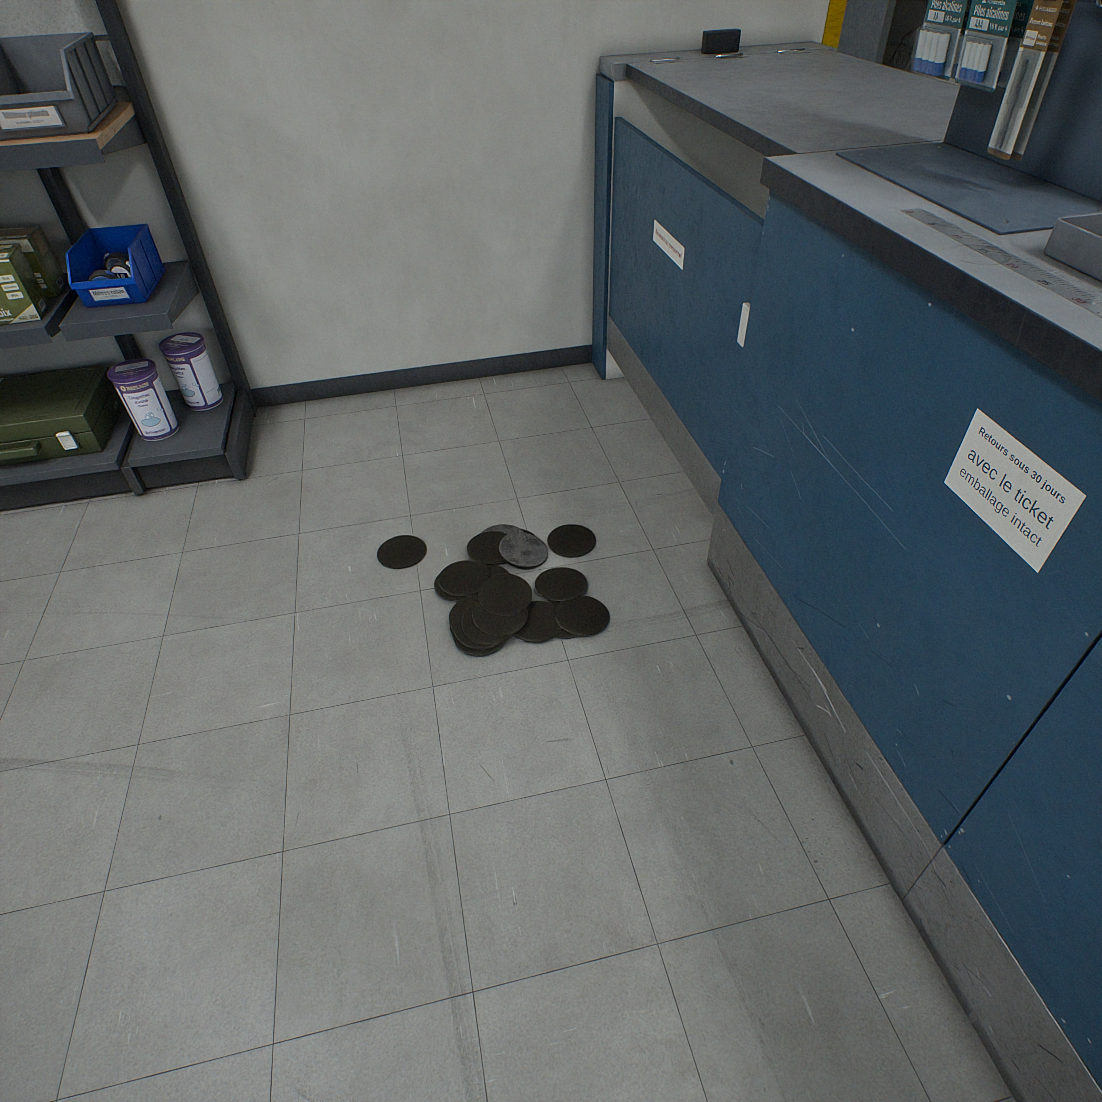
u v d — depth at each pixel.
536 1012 1.084
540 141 2.084
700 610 1.682
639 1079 1.019
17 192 1.887
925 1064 1.022
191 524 1.972
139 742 1.457
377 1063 1.041
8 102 1.446
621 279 2.137
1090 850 0.793
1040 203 0.958
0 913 1.214
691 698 1.499
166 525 1.972
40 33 1.668
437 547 1.873
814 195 1.057
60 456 1.997
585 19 1.914
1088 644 0.750
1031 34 0.892
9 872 1.265
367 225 2.129
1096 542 0.721
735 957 1.132
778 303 1.246
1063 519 0.753
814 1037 1.050
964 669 0.942
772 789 1.342
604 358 2.445
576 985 1.109
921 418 0.941
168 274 1.945
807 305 1.159
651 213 1.806
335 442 2.254
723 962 1.127
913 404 0.951
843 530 1.167
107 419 2.078
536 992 1.103
